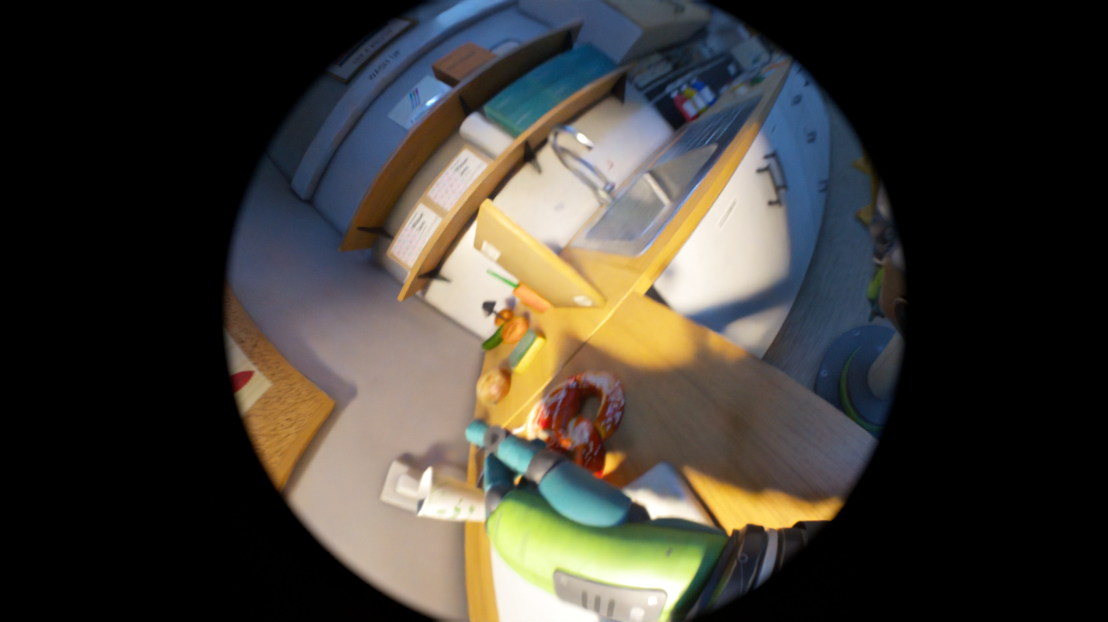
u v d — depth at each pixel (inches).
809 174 14.01
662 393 6.43
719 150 12.05
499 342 26.81
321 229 17.21
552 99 18.77
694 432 4.66
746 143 10.03
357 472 6.15
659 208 28.22
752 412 3.64
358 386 11.24
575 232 33.22
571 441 6.71
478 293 32.70
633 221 28.17
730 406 4.28
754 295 16.46
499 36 14.54
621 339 9.96
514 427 12.13
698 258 12.56
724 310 15.43
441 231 21.31
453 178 20.12
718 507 2.62
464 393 21.56
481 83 16.13
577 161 28.75
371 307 19.11
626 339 9.68
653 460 4.99
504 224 9.76
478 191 22.18
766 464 2.48
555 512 2.01
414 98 13.35
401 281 28.54
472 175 20.68
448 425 16.06
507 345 24.50
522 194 28.88
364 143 17.19
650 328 8.85
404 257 21.51
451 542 6.43
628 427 6.55
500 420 14.16
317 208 17.66
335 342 11.69
